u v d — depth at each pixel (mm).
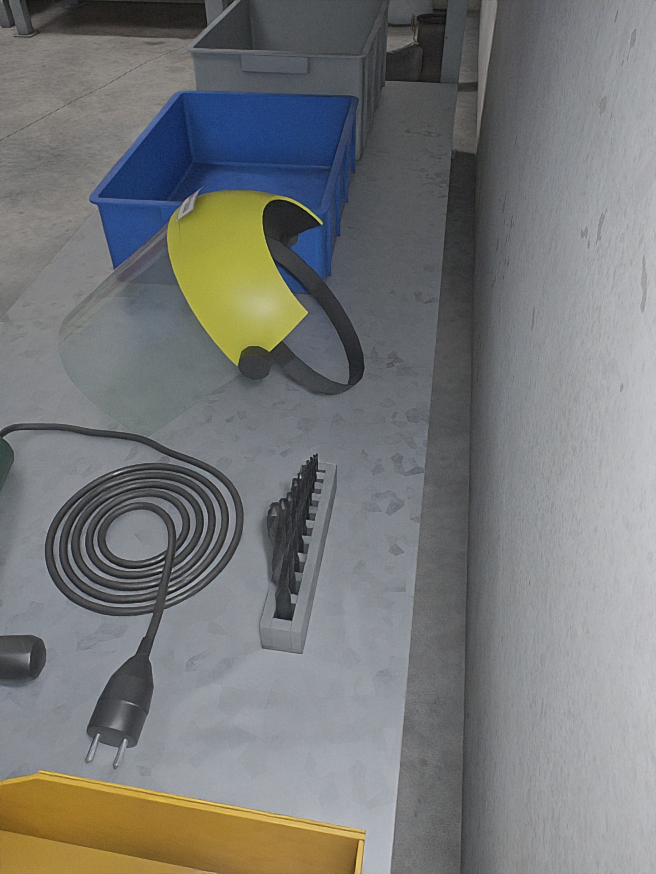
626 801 214
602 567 266
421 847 576
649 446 228
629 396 256
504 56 1052
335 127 1110
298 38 1416
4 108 1859
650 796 196
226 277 597
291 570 514
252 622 552
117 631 548
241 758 476
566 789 282
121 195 909
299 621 514
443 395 987
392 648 534
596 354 310
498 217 860
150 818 361
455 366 1034
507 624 467
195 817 345
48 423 714
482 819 482
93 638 544
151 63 2122
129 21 2480
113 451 693
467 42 2229
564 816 280
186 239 612
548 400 410
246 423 719
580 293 356
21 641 462
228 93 1097
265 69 1102
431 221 1030
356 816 449
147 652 512
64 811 381
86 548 600
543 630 356
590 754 255
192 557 590
